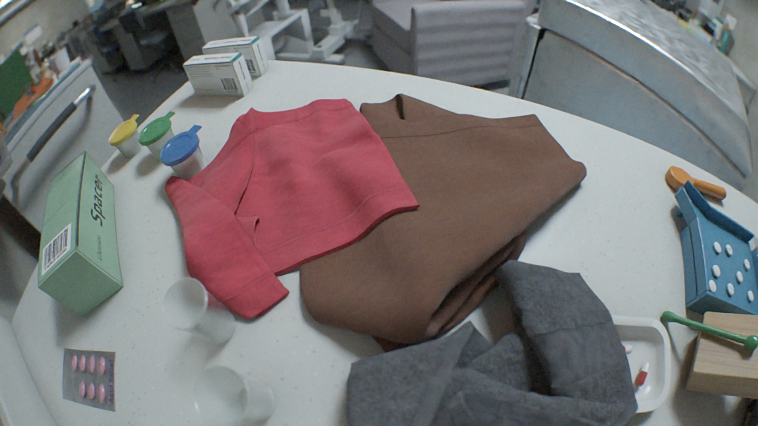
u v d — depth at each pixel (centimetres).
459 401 13.1
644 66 41.9
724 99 28.9
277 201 26.8
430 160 27.9
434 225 21.2
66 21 360.8
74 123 57.4
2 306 19.5
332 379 18.5
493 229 19.8
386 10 169.3
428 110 32.1
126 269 23.5
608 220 24.5
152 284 22.7
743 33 60.1
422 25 137.9
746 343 9.4
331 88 38.3
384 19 171.3
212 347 19.6
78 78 53.7
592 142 30.9
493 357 16.5
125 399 16.2
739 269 17.0
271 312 21.4
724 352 11.2
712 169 36.2
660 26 49.3
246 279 21.7
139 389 16.9
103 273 19.9
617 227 24.0
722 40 75.3
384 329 17.7
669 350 15.2
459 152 28.8
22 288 31.5
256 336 20.3
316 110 33.9
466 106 34.8
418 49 148.6
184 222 23.1
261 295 21.3
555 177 24.6
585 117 60.0
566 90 60.7
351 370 16.6
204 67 36.1
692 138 38.3
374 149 27.6
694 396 13.2
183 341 19.8
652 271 20.9
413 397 13.8
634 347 17.2
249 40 38.2
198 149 29.0
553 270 19.9
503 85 196.3
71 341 18.4
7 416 6.7
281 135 31.3
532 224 24.8
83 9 392.3
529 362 16.2
